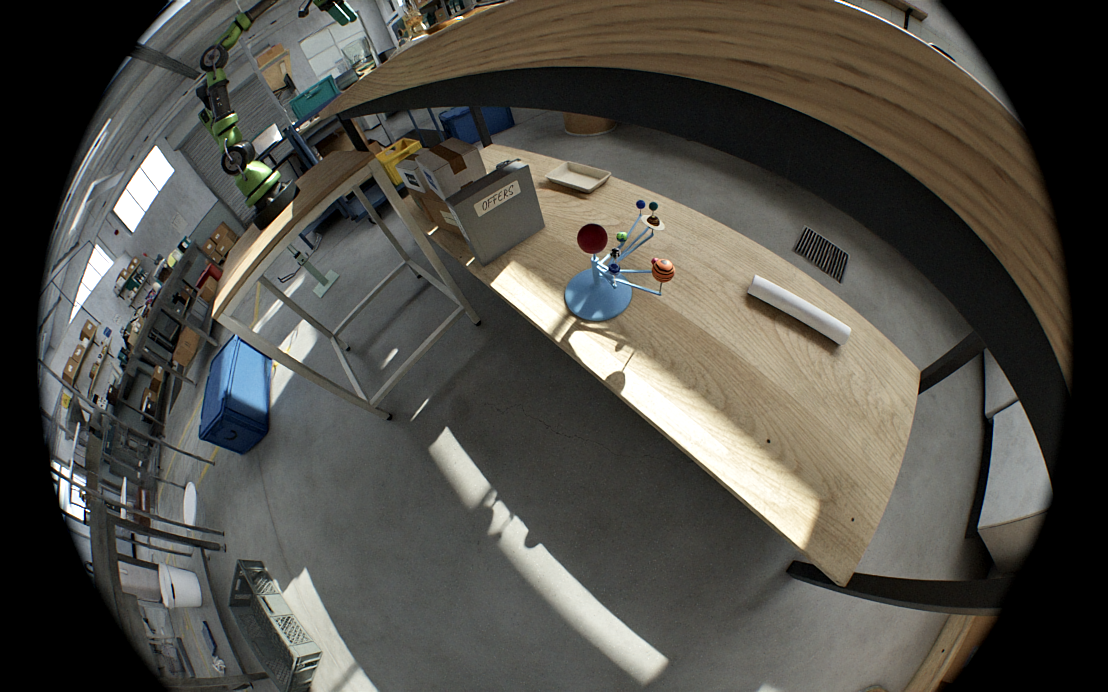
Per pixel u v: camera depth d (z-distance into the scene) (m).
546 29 0.083
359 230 1.868
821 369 0.549
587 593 0.653
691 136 0.141
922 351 0.685
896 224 0.074
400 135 3.194
